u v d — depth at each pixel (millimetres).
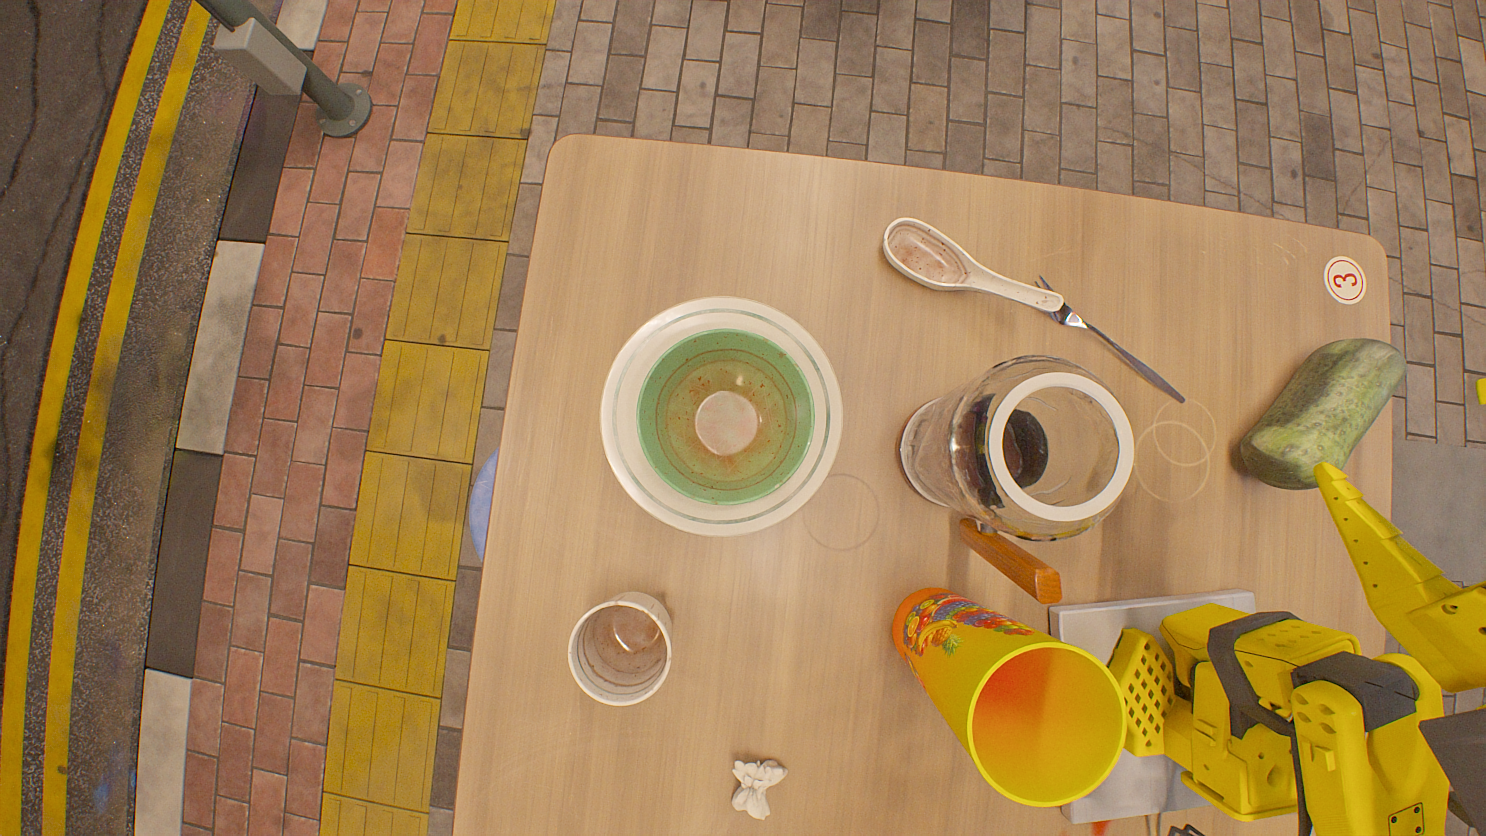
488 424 1100
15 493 1089
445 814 1021
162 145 1171
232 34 869
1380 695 183
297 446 1098
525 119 1168
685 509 319
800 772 319
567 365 345
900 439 329
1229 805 243
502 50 1182
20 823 1014
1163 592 327
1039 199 353
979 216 352
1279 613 239
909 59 1172
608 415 323
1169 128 1153
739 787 310
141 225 1151
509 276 1130
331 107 1114
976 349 343
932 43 1174
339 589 1071
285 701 1046
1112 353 342
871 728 321
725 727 322
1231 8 1181
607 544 334
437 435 1097
